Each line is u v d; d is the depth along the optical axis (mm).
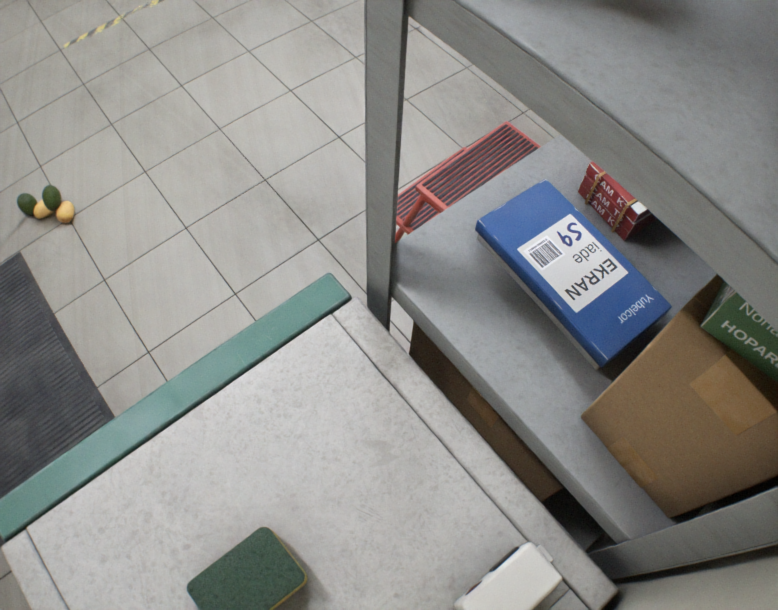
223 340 1876
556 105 285
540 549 521
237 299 1944
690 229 259
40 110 2345
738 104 266
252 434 569
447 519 537
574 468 522
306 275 1992
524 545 483
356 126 2308
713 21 298
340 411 583
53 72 2460
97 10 2676
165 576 503
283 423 576
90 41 2559
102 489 537
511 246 591
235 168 2198
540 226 603
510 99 2408
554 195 622
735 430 365
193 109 2341
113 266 1990
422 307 593
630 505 506
